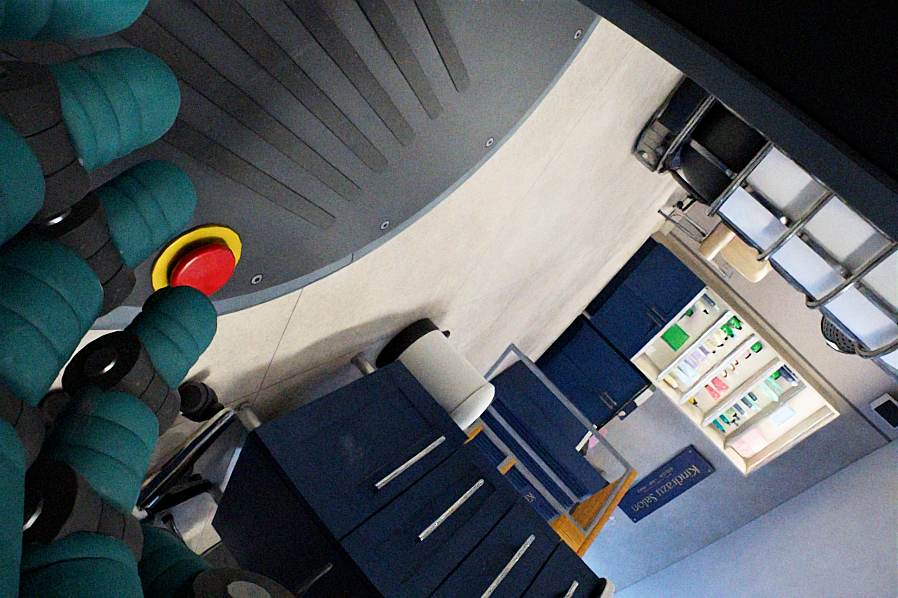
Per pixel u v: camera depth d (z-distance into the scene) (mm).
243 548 1002
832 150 156
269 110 191
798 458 3799
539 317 2783
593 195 1606
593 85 947
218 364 742
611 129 1231
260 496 877
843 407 3517
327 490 813
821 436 3657
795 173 1219
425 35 219
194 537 1319
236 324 699
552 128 969
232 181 205
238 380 828
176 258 211
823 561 2951
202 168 188
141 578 65
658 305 3966
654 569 4854
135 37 130
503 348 2687
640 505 4763
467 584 809
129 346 73
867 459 3427
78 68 50
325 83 201
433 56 235
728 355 3939
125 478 62
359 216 300
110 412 65
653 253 3887
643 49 981
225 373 778
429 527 810
